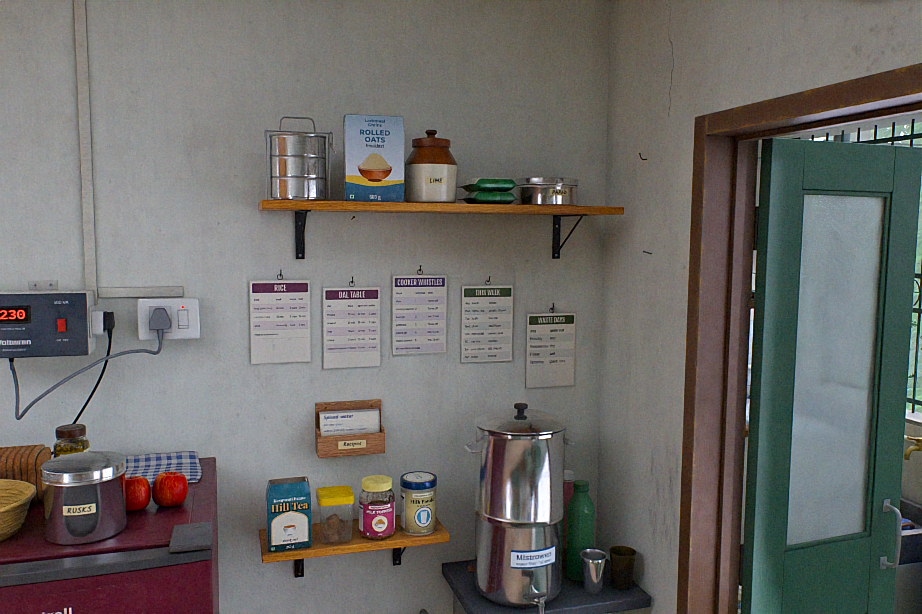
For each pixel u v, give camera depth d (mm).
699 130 1710
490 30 2018
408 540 1904
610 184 2128
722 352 1756
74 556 1320
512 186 1884
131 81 1781
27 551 1320
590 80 2113
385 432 2038
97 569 1278
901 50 1210
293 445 1970
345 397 1997
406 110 1973
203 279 1868
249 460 1941
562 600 1908
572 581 2012
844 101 1311
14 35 1705
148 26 1781
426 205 1806
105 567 1281
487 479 1864
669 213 1847
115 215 1798
